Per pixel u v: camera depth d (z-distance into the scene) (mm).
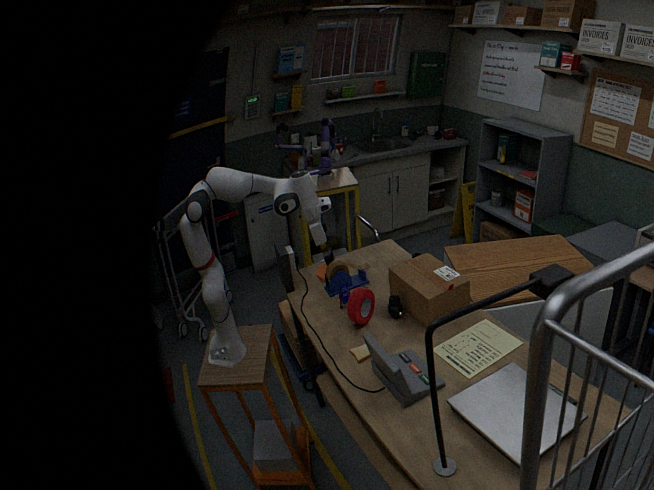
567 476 473
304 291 1553
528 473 510
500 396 1298
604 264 476
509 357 1548
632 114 2971
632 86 2902
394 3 2870
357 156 3141
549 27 2839
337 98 3041
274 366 2068
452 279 1649
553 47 2978
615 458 2238
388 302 1657
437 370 1396
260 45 2130
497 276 2173
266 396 1148
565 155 3356
